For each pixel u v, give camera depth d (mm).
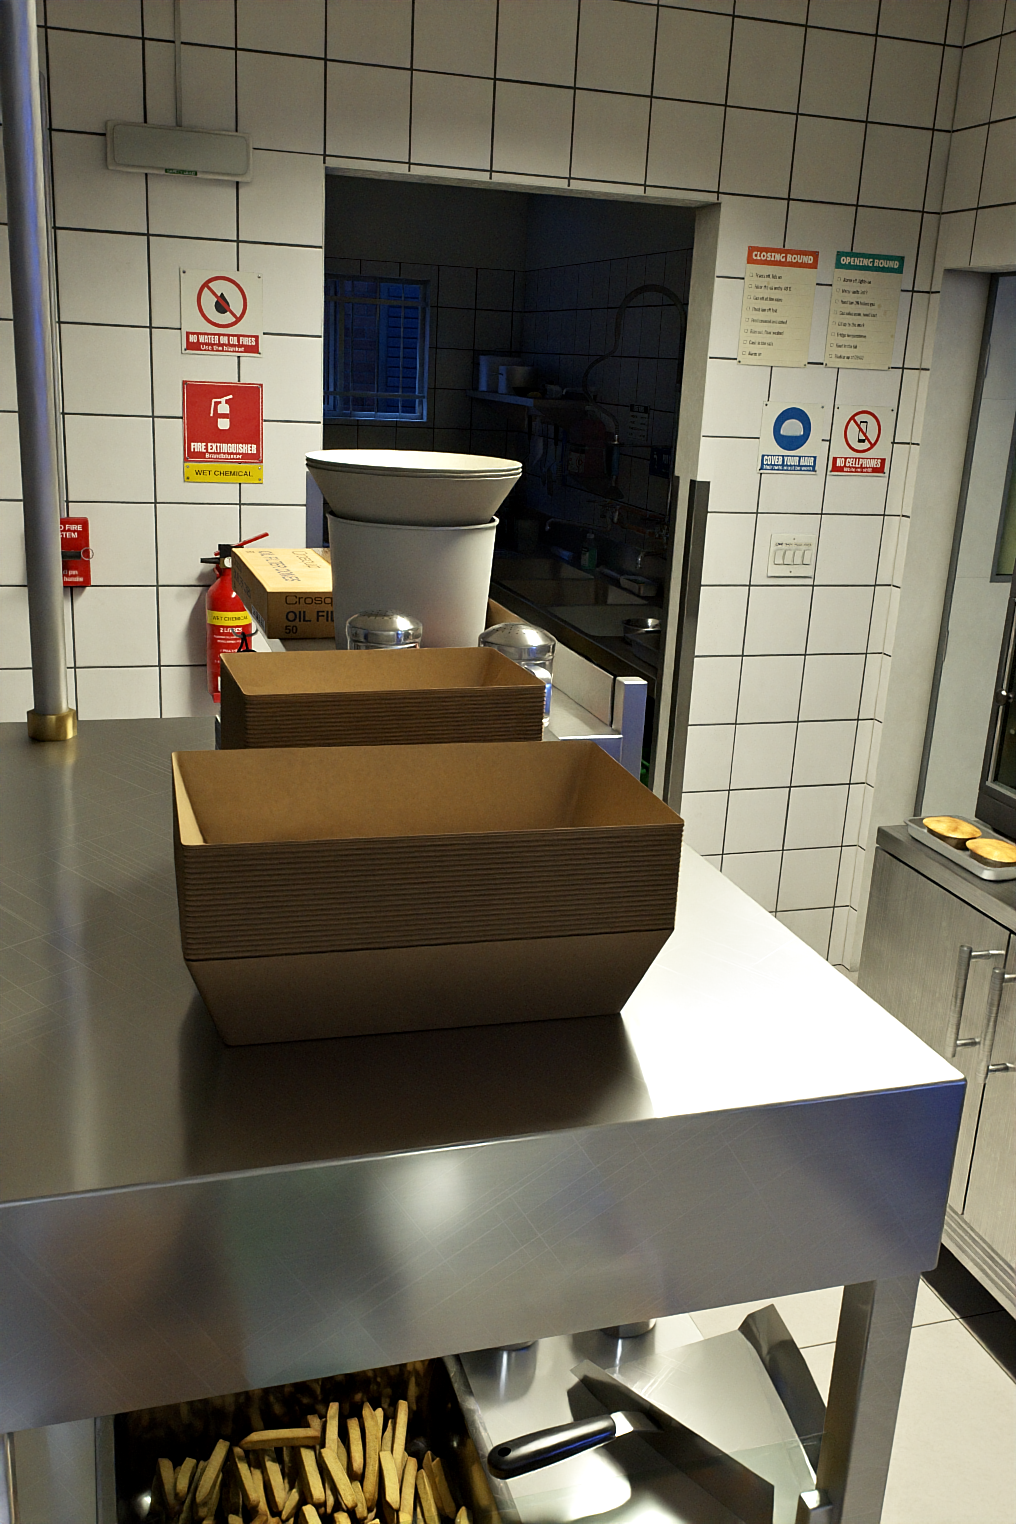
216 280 3154
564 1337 1295
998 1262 2566
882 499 3846
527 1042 610
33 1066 570
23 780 932
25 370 950
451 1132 538
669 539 3841
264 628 1677
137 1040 595
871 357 3704
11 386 3095
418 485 1396
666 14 3283
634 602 5435
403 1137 532
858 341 3679
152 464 3235
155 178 3058
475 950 594
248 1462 1194
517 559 6277
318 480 1457
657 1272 578
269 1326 528
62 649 1016
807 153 3488
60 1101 545
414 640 1341
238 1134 528
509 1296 558
